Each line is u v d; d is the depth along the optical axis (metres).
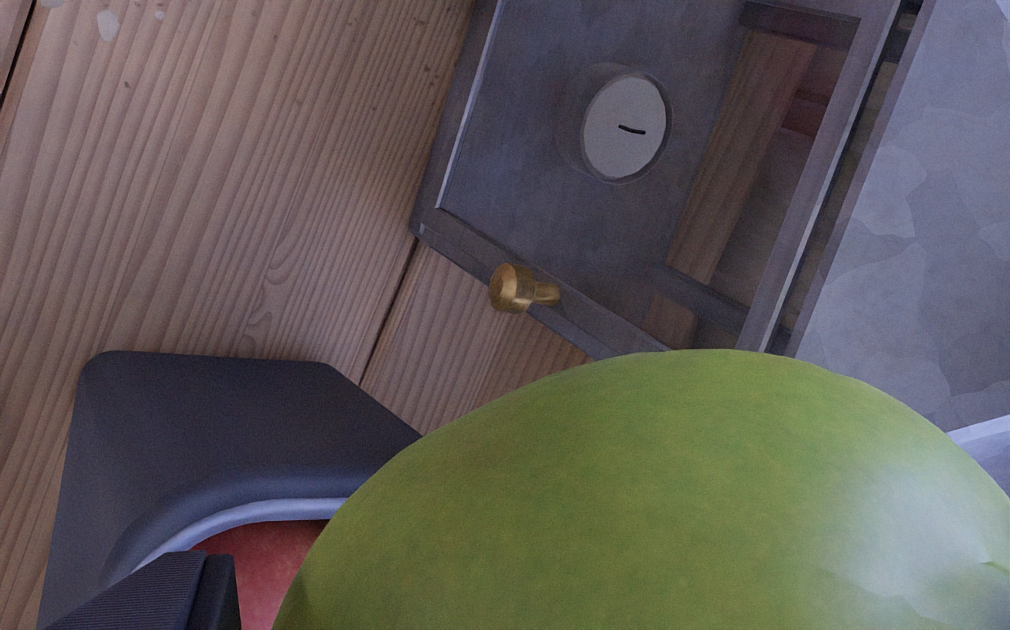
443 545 0.074
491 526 0.072
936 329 0.225
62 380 0.339
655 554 0.067
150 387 0.312
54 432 0.344
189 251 0.345
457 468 0.081
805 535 0.068
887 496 0.072
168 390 0.313
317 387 0.349
